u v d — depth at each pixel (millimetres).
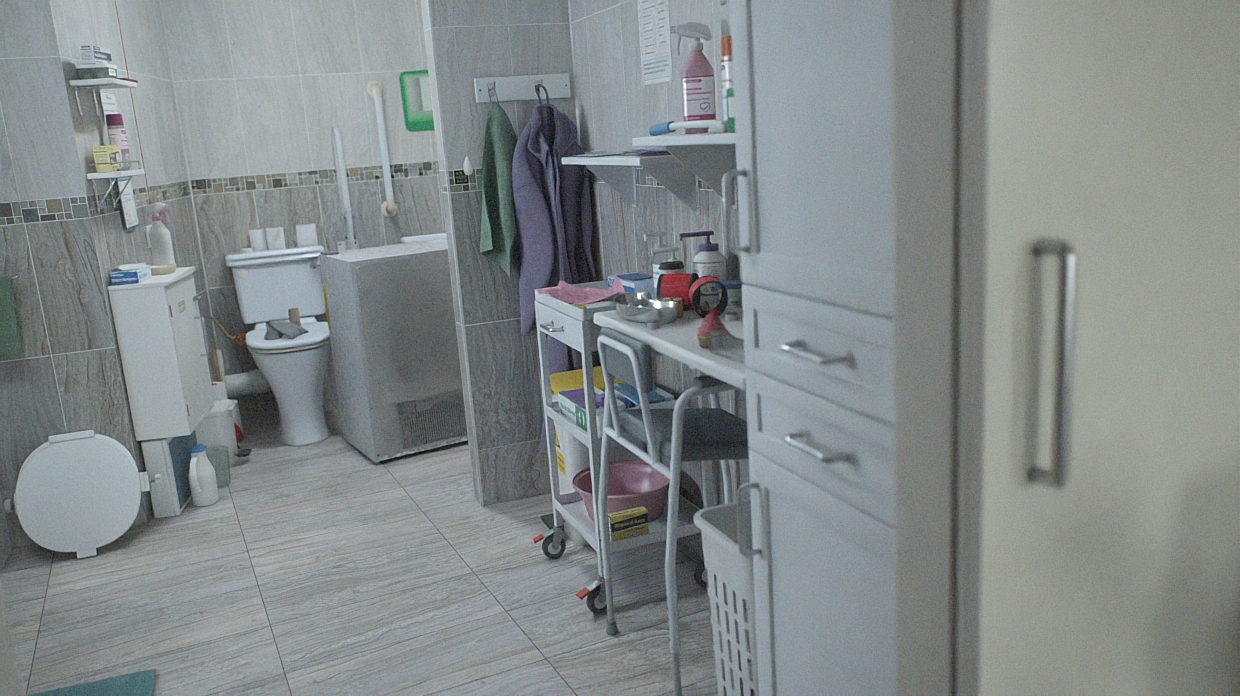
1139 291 1134
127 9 4061
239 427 4614
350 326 4064
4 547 3391
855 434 1449
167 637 2761
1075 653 1206
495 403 3516
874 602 1479
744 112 1617
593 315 2552
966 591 1156
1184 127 1113
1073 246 1086
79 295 3421
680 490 3055
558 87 3372
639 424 2319
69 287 3405
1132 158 1094
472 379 3469
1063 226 1076
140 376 3554
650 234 2718
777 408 1672
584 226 3370
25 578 3228
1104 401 1146
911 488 1225
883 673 1485
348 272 3952
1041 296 1082
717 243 2488
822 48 1398
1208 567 1266
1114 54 1057
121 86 3506
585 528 2875
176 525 3601
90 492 3382
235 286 4748
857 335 1408
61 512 3345
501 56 3300
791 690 1774
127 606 2972
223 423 4162
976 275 1062
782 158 1541
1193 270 1159
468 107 3291
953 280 1100
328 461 4213
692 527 2778
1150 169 1106
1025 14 1006
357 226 5072
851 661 1566
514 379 3526
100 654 2692
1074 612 1192
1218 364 1204
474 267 3398
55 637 2808
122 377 3535
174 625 2829
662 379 3060
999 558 1132
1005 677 1170
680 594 2798
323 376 4495
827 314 1472
